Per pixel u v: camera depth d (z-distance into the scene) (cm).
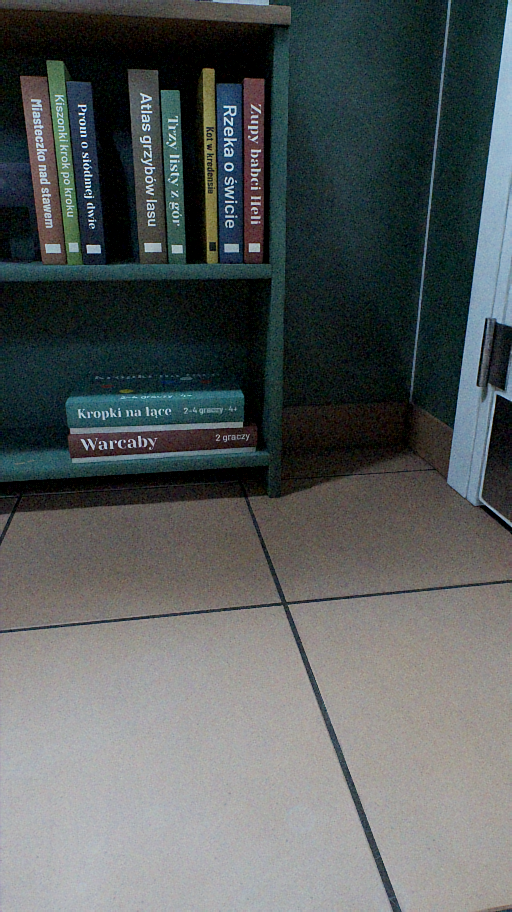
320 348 103.5
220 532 80.1
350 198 95.5
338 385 106.5
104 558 73.8
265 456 87.2
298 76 88.2
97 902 36.6
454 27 87.3
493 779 44.7
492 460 82.1
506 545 77.2
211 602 65.4
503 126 74.6
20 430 96.6
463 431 88.8
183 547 76.4
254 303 92.0
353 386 107.0
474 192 84.6
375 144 93.3
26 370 94.9
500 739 48.2
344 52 88.1
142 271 75.3
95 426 82.6
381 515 84.9
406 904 36.5
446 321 94.9
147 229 74.9
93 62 81.9
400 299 102.8
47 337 93.6
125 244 90.8
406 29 88.4
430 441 101.4
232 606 64.8
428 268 99.9
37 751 47.0
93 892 37.1
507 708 51.3
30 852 39.5
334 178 94.1
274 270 78.0
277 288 78.9
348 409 107.7
